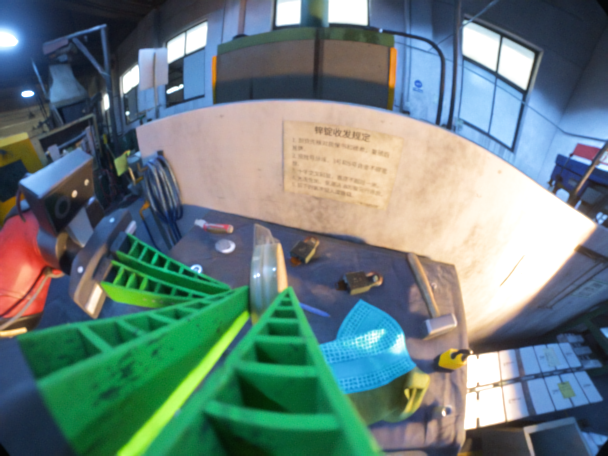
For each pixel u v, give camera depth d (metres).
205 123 0.512
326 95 0.531
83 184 0.081
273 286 0.117
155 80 0.562
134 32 2.190
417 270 0.463
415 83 2.398
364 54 0.401
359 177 0.489
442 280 0.461
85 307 0.072
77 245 0.088
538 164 1.825
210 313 0.067
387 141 0.408
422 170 0.418
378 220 0.548
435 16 1.264
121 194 2.345
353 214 0.563
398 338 0.333
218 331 0.071
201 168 0.628
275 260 0.131
